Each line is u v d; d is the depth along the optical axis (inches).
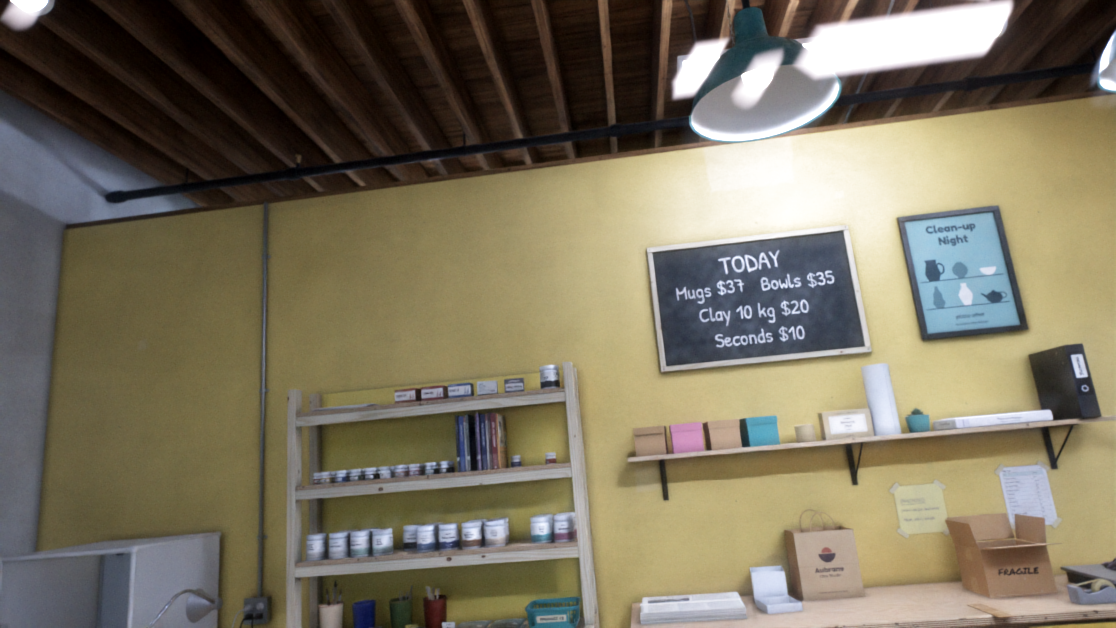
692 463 119.40
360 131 145.97
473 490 122.20
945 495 113.55
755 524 116.03
